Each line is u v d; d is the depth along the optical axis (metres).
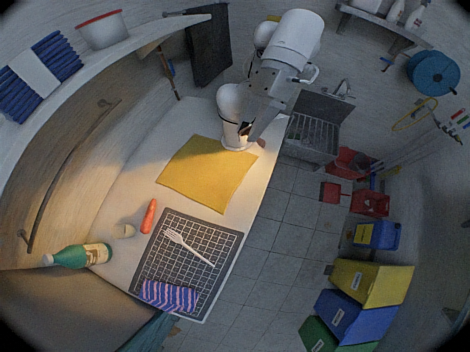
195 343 0.770
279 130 0.706
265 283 1.116
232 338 0.820
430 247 0.577
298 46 0.181
